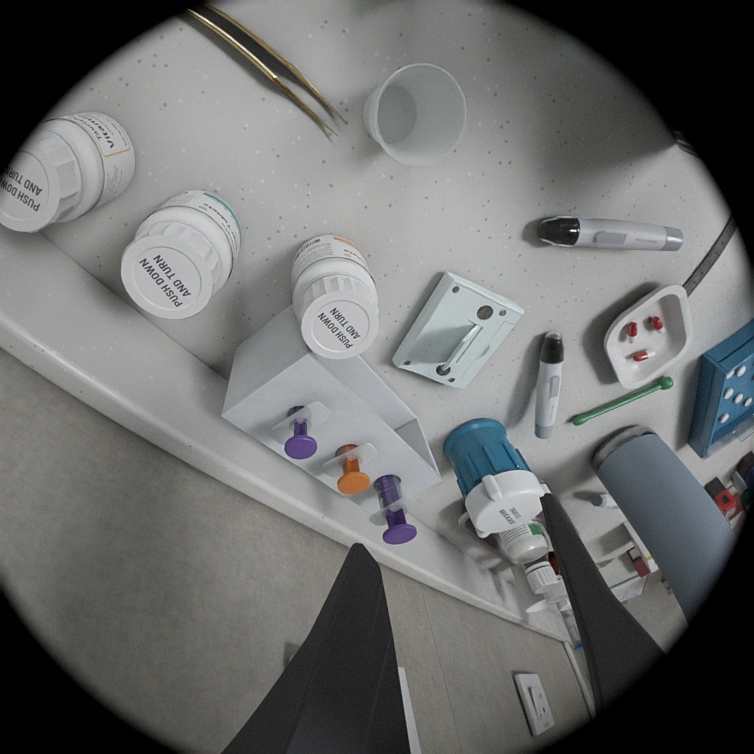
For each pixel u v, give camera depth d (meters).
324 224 0.194
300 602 0.218
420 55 0.149
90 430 0.163
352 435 0.209
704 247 0.233
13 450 0.127
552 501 0.075
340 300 0.151
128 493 0.163
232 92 0.149
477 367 0.254
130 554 0.148
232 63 0.141
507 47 0.148
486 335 0.237
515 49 0.149
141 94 0.141
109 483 0.158
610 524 0.534
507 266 0.226
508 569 0.578
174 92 0.144
